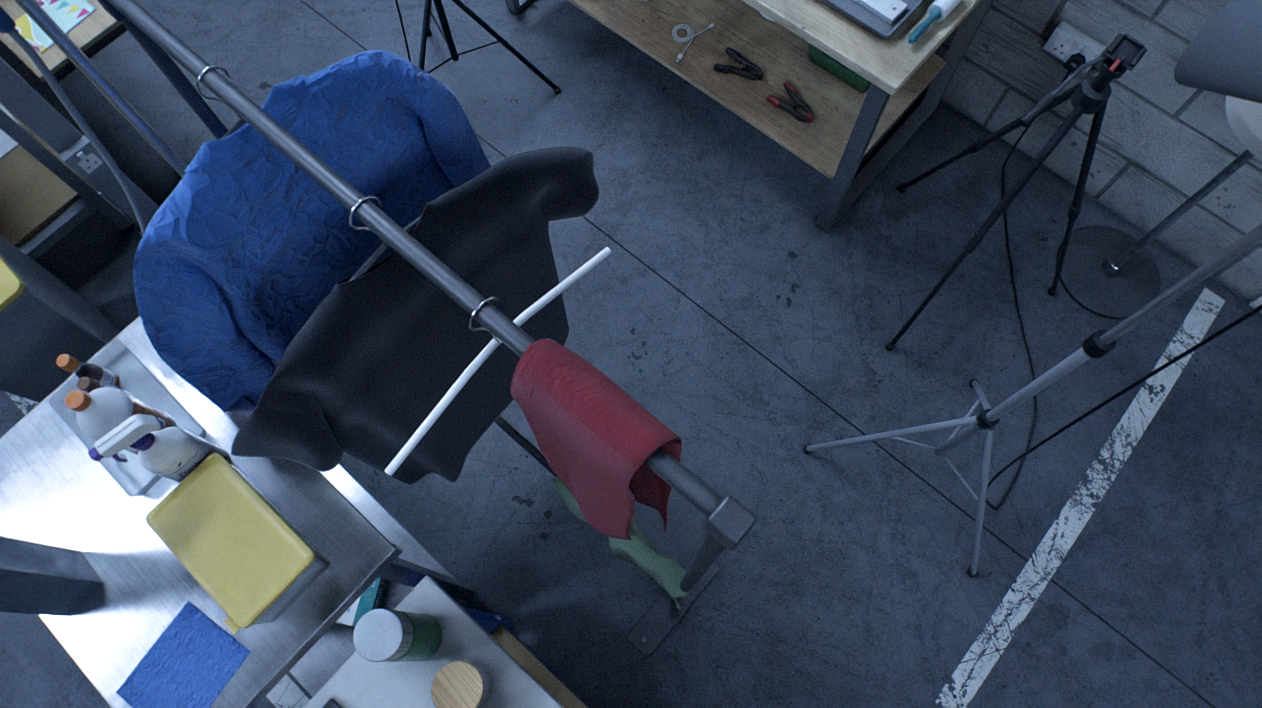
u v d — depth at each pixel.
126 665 1.285
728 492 2.285
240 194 1.103
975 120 2.748
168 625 1.308
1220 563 2.195
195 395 1.458
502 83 2.831
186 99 1.250
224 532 1.265
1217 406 2.367
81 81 2.859
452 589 1.923
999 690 2.082
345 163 1.238
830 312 2.491
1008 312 2.487
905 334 2.462
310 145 1.152
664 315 2.491
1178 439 2.330
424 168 1.418
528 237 1.225
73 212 2.416
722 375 2.416
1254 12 0.806
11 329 1.812
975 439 2.336
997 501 2.268
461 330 1.255
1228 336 2.451
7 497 1.389
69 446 1.424
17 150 2.484
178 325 1.215
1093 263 2.526
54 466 1.410
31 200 2.414
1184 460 2.306
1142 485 2.280
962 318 2.480
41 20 1.195
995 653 2.116
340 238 1.335
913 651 2.121
